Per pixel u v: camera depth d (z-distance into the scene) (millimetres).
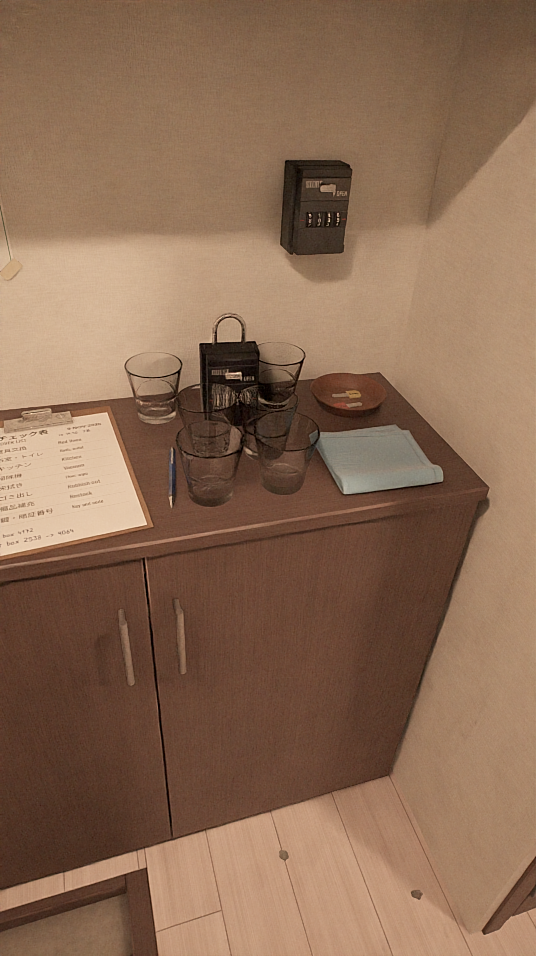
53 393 980
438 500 845
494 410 892
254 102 820
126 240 875
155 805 1131
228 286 960
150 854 1272
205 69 781
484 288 876
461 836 1163
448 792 1189
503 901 1097
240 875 1248
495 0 778
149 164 827
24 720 876
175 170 840
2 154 771
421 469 848
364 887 1242
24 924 1193
